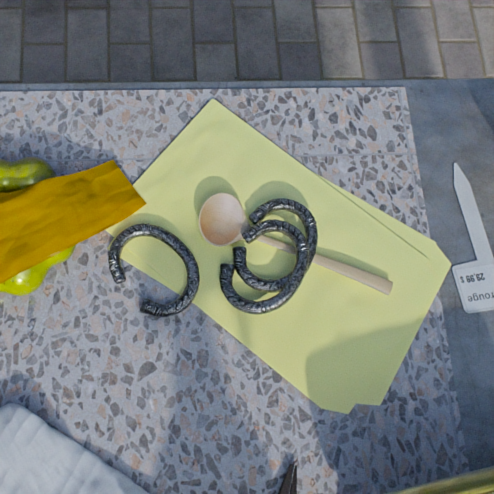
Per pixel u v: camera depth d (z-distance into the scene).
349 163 0.620
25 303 0.560
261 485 0.526
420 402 0.554
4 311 0.556
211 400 0.544
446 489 0.452
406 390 0.556
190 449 0.531
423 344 0.570
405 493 0.453
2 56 1.650
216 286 0.571
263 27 1.725
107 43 1.684
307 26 1.735
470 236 0.605
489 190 0.623
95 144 0.610
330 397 0.549
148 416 0.537
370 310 0.573
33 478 0.507
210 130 0.617
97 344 0.552
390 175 0.619
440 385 0.560
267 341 0.559
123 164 0.605
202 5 1.736
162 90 0.632
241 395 0.547
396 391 0.556
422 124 0.641
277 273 0.578
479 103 0.653
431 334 0.573
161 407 0.540
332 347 0.561
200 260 0.578
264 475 0.528
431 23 1.763
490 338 0.578
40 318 0.556
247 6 1.746
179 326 0.562
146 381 0.545
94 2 1.717
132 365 0.549
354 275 0.572
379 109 0.640
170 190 0.596
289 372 0.553
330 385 0.551
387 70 1.708
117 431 0.532
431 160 0.629
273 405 0.546
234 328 0.562
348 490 0.528
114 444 0.528
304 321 0.566
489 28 1.769
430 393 0.557
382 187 0.614
